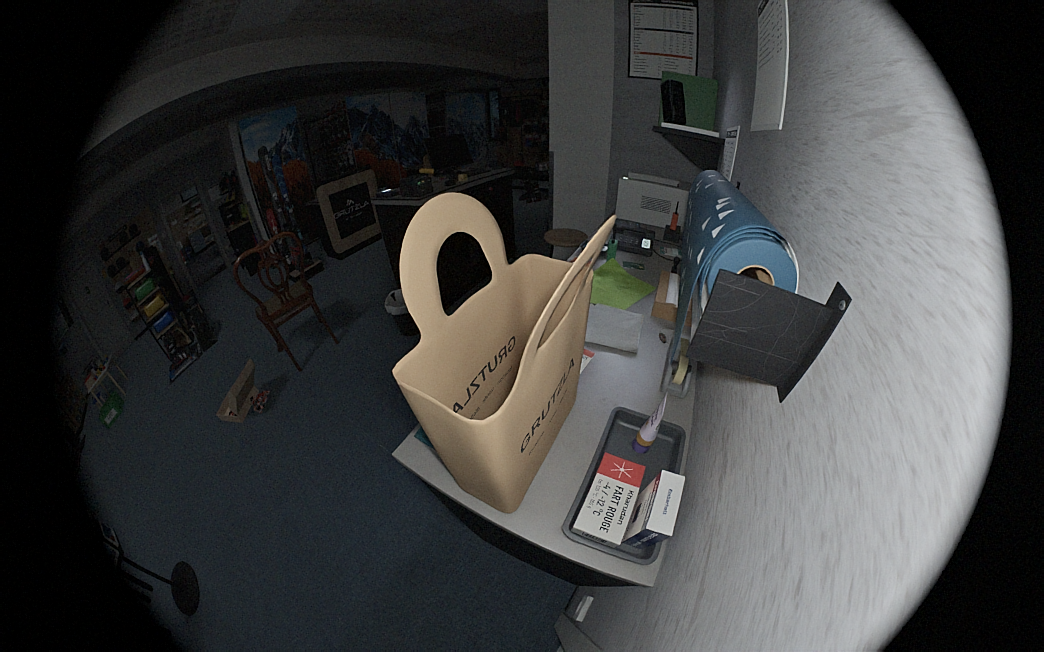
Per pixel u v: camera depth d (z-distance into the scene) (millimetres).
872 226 101
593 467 414
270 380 1678
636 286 905
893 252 80
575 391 513
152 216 1921
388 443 1380
